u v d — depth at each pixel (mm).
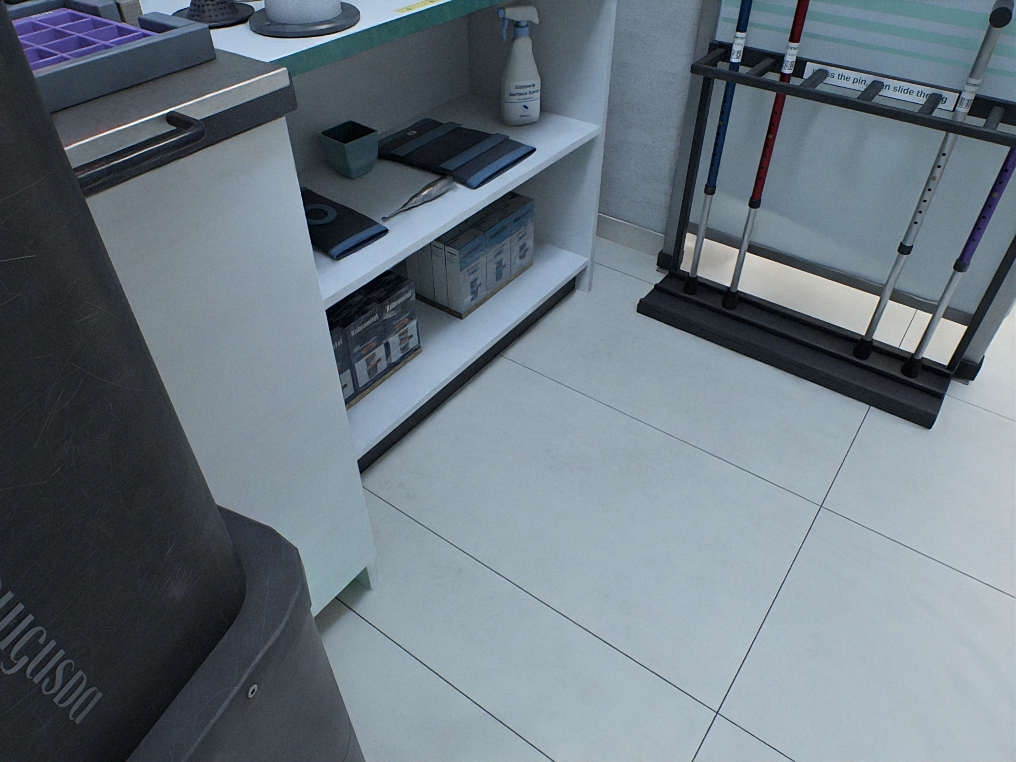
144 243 627
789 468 1471
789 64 1435
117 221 599
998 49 1312
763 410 1601
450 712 1099
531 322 1830
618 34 1791
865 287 1716
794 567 1292
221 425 789
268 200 720
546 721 1088
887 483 1439
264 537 264
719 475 1458
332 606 1238
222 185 669
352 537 1105
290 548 260
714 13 1574
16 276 136
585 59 1569
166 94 494
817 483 1440
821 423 1569
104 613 181
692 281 1865
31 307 141
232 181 676
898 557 1305
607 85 1582
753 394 1641
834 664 1152
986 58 1231
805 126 1605
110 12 594
